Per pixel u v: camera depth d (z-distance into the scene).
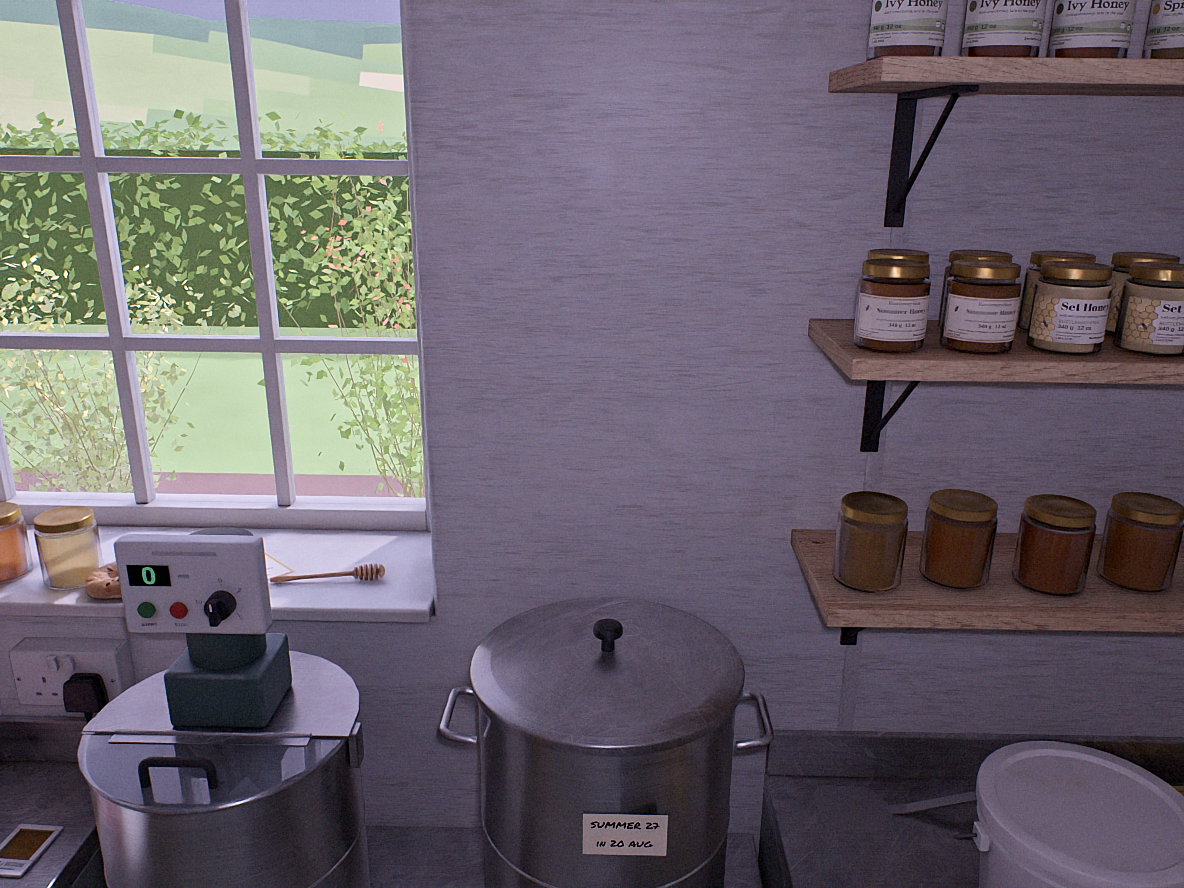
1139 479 1.193
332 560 1.382
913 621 1.014
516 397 1.171
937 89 0.918
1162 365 0.920
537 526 1.227
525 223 1.103
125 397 1.442
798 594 1.253
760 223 1.099
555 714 0.928
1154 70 0.834
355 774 1.090
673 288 1.125
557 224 1.103
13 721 1.317
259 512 1.487
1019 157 1.071
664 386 1.164
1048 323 0.944
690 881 0.992
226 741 1.023
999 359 0.928
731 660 1.033
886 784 1.311
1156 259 1.004
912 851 1.188
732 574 1.245
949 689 1.296
